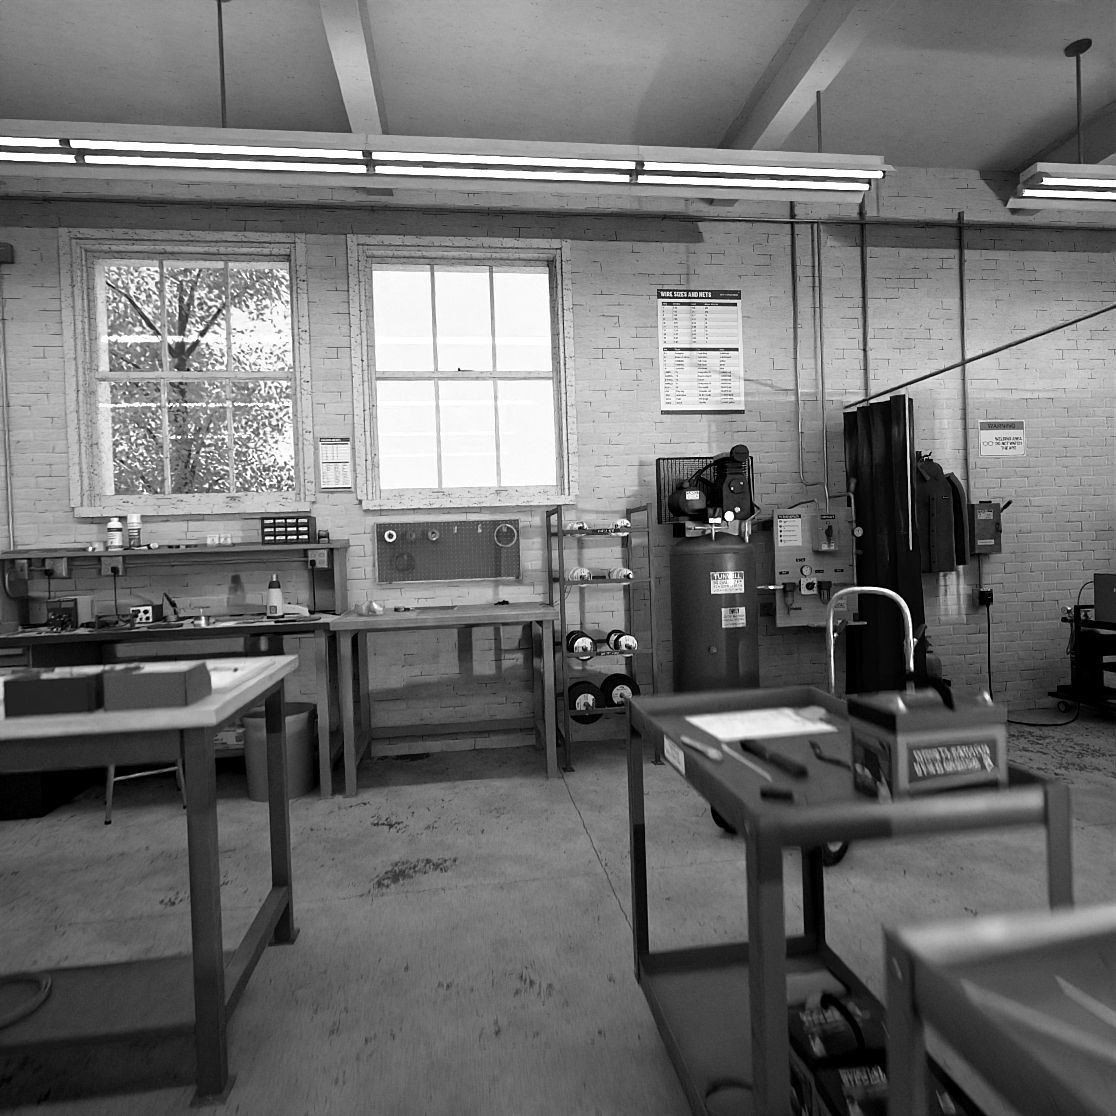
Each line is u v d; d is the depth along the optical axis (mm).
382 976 2049
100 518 4078
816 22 3309
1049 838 1060
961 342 4788
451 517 4344
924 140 4414
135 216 4088
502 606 4122
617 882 2574
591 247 4445
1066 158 4470
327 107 3885
